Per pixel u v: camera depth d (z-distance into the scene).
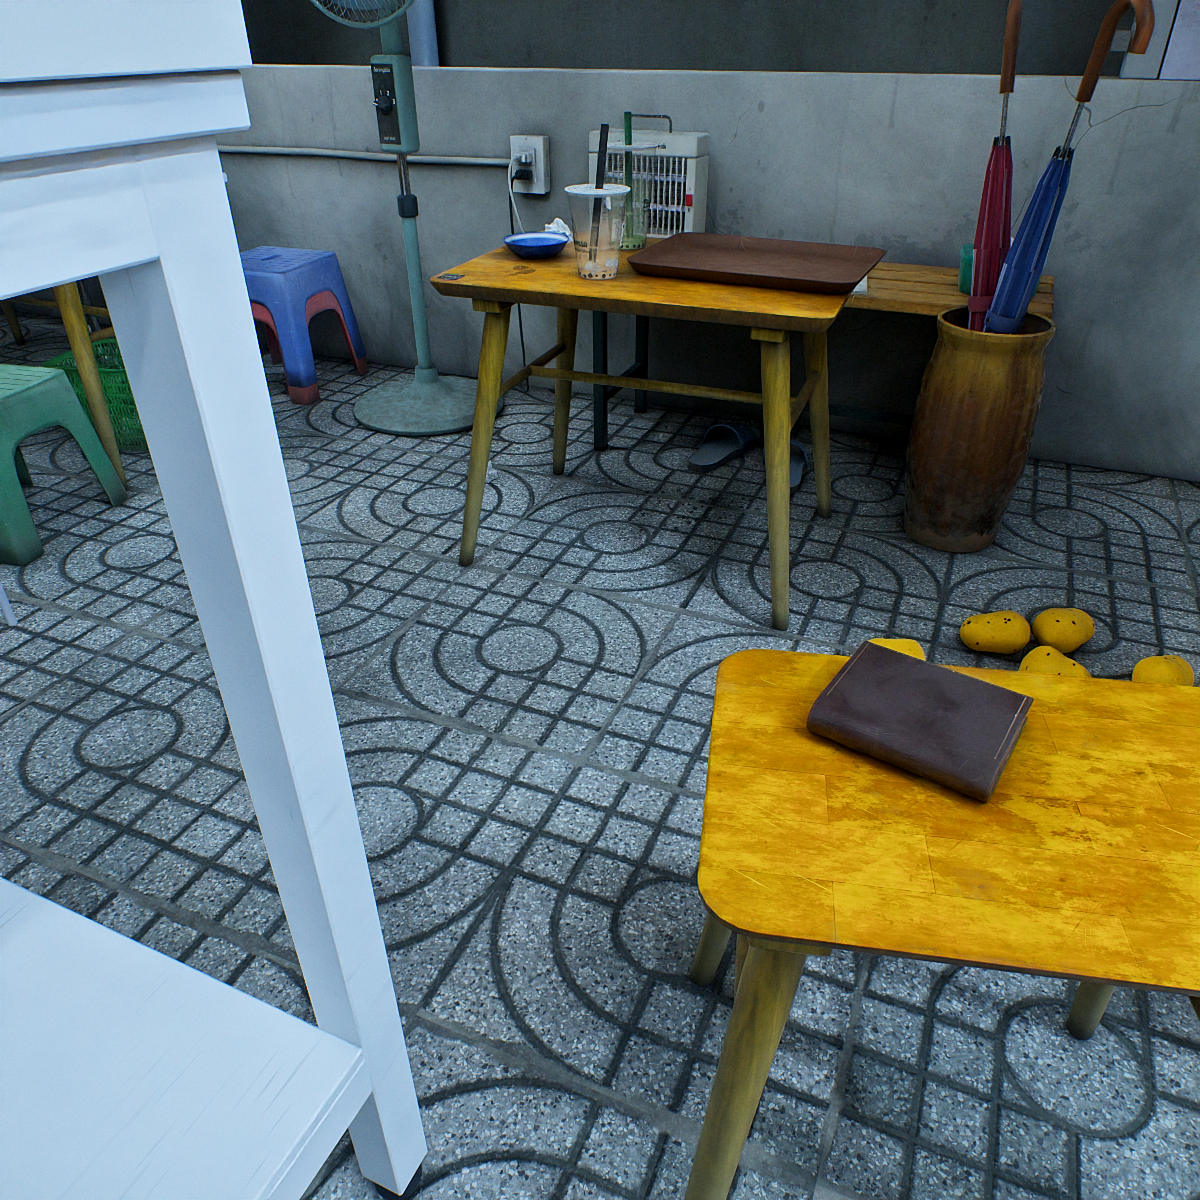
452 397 2.272
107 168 0.321
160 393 0.388
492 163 2.181
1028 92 1.717
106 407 1.862
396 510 1.844
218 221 0.370
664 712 1.302
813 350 1.589
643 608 1.533
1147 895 0.497
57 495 1.909
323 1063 0.624
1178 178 1.693
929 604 1.540
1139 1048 0.875
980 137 1.782
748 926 0.481
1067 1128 0.812
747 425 2.223
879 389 2.103
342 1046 0.634
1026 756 0.591
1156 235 1.749
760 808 0.553
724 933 0.853
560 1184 0.775
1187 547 1.702
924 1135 0.807
